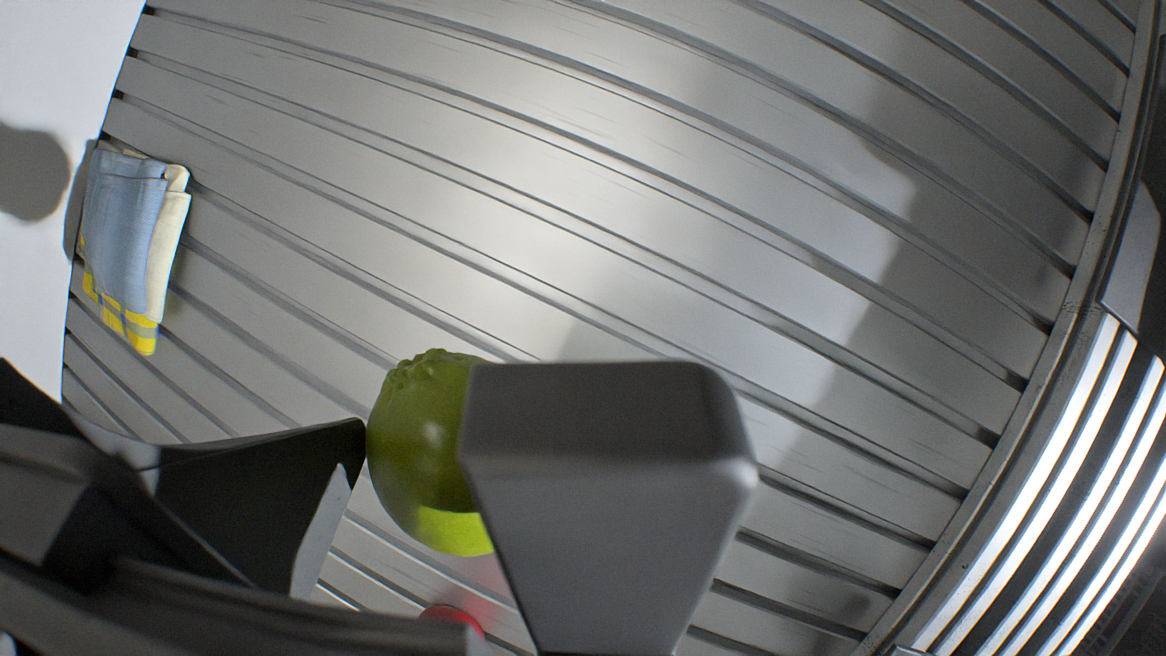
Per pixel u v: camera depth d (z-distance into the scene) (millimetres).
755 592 283
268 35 284
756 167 252
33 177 268
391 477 130
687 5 244
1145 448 193
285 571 102
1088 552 207
